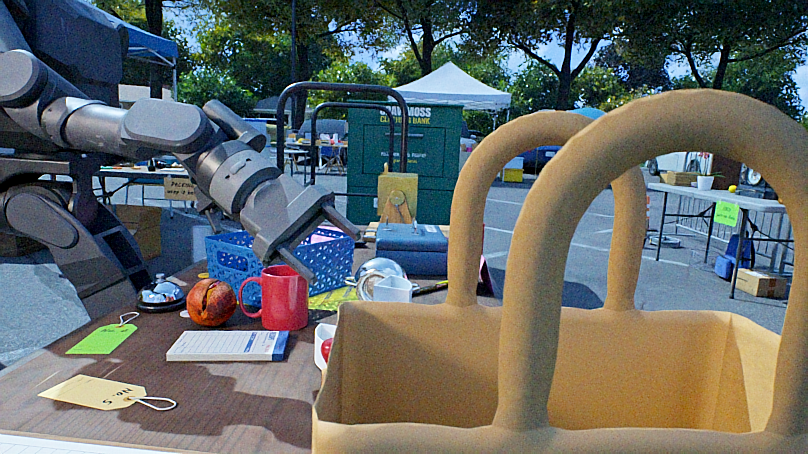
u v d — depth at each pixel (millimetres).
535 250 145
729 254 4434
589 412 283
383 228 1388
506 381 151
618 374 279
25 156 1033
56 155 1050
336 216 645
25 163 1028
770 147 142
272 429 591
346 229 649
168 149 663
